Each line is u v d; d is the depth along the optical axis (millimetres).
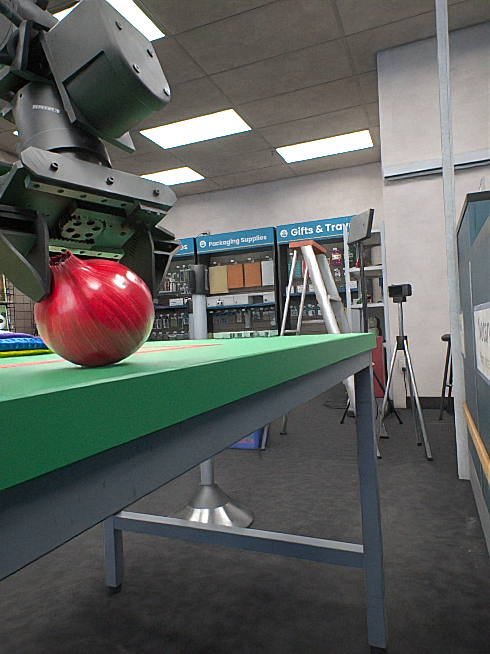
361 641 1057
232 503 1751
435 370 3770
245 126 5181
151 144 5555
